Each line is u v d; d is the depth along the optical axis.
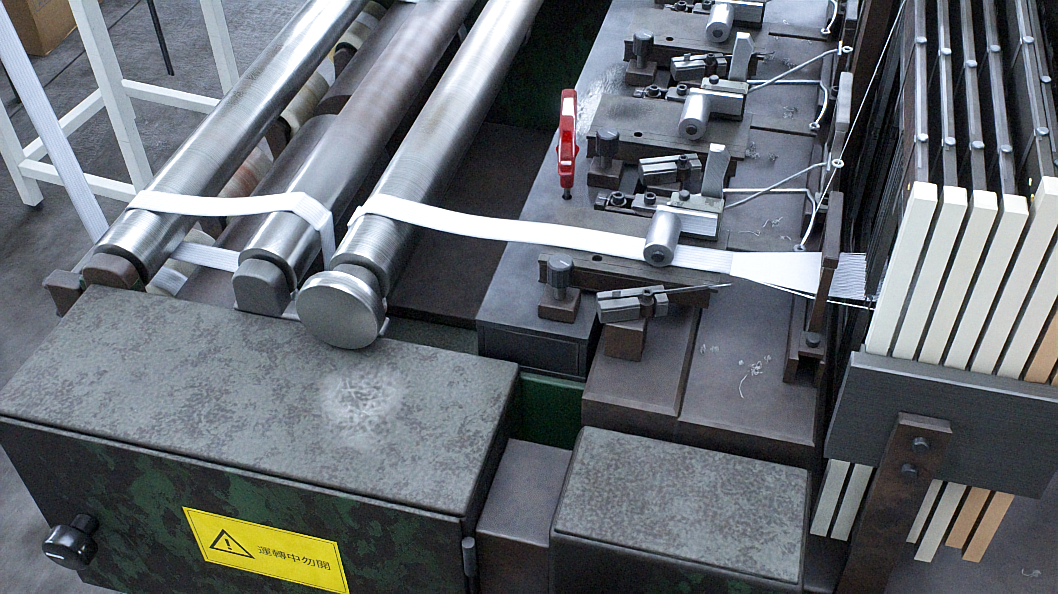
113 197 2.196
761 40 0.811
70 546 0.636
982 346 0.495
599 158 0.720
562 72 1.082
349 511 0.571
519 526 0.581
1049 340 0.482
